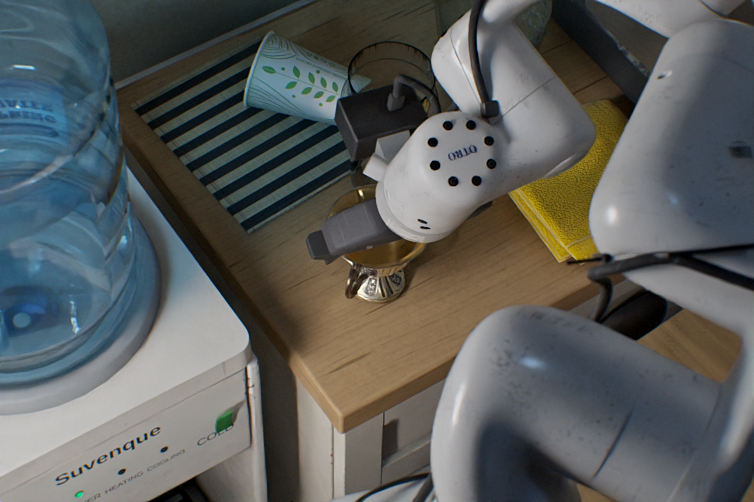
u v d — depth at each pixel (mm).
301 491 1890
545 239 1732
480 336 984
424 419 1765
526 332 979
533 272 1715
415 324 1676
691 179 957
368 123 1508
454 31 1388
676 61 1023
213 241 1728
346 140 1524
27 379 1550
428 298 1694
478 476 986
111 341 1564
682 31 1044
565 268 1718
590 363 973
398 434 1756
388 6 1917
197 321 1593
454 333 1671
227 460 1826
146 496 1660
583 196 1742
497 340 978
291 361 1669
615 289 1784
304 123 1814
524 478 1012
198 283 1618
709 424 968
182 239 1847
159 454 1618
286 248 1725
